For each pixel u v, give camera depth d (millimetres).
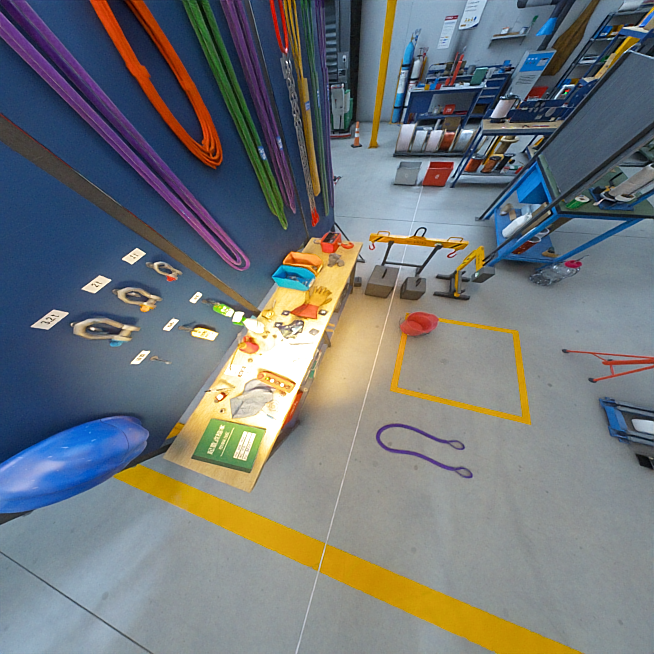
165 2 364
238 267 767
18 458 346
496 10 3457
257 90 567
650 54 3339
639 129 1044
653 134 972
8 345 324
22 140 280
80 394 437
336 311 1692
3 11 240
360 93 4859
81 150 329
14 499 318
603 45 3543
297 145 893
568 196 1348
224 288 759
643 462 1186
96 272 396
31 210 303
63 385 405
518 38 3666
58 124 300
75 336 398
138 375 547
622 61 1287
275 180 828
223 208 630
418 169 2994
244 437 719
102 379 467
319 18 737
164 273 488
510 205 2269
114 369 485
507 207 2259
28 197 297
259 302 1030
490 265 2136
